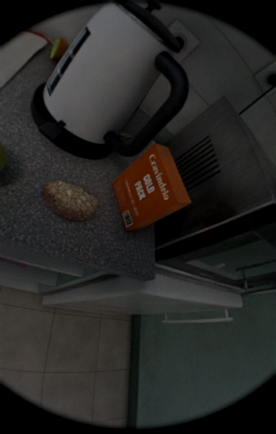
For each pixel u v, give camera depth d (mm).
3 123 256
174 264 408
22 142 266
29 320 884
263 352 614
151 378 951
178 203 248
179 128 629
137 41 197
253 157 303
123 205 328
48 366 843
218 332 789
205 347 805
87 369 950
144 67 226
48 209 254
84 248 265
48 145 295
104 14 187
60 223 257
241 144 332
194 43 405
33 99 284
